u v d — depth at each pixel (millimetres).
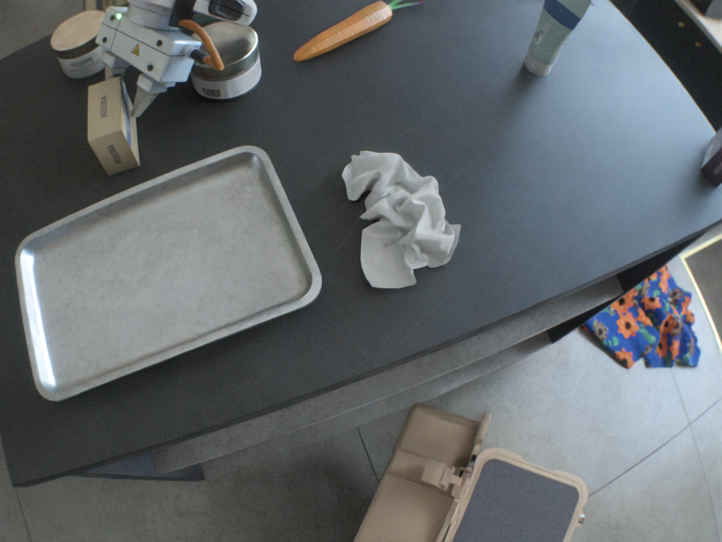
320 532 1077
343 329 401
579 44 528
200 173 431
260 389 385
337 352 395
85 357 387
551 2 415
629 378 1193
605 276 426
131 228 425
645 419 1154
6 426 368
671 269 1303
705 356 1211
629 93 503
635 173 460
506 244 427
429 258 408
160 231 424
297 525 1082
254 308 402
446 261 413
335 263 419
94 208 412
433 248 408
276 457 1134
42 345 384
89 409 377
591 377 1195
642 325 1214
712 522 1038
